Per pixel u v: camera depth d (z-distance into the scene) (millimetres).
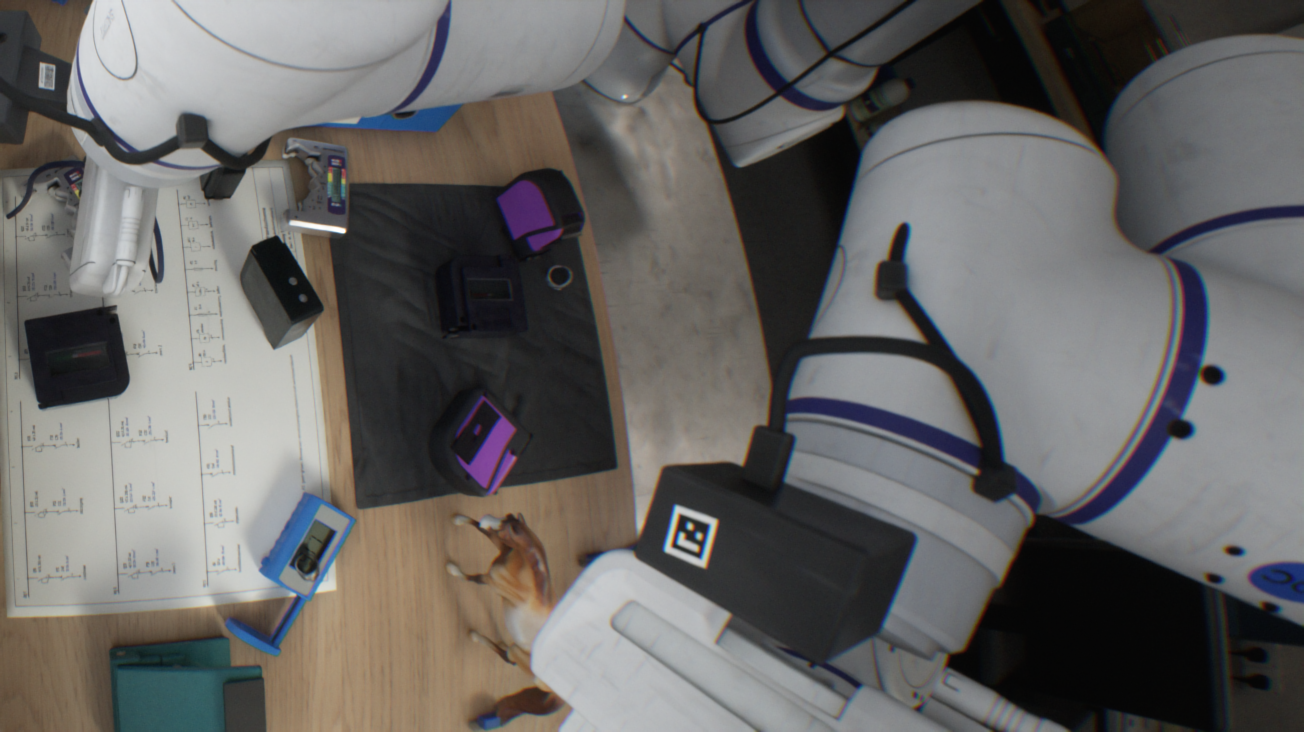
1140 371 59
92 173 390
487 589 503
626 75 710
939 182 119
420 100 232
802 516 104
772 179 1547
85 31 257
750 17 475
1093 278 73
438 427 530
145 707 446
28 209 606
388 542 519
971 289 104
